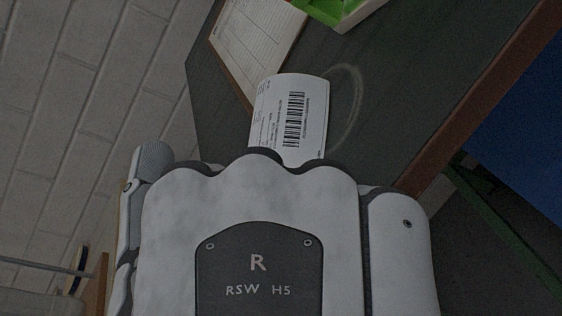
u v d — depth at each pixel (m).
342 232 0.110
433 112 0.248
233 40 0.587
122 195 0.162
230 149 0.487
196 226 0.113
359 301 0.096
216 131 0.545
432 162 0.253
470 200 0.940
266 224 0.111
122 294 0.112
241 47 0.550
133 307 0.104
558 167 0.602
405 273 0.103
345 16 0.341
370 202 0.119
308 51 0.401
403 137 0.262
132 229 0.143
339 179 0.124
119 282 0.119
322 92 0.343
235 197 0.119
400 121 0.269
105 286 0.689
